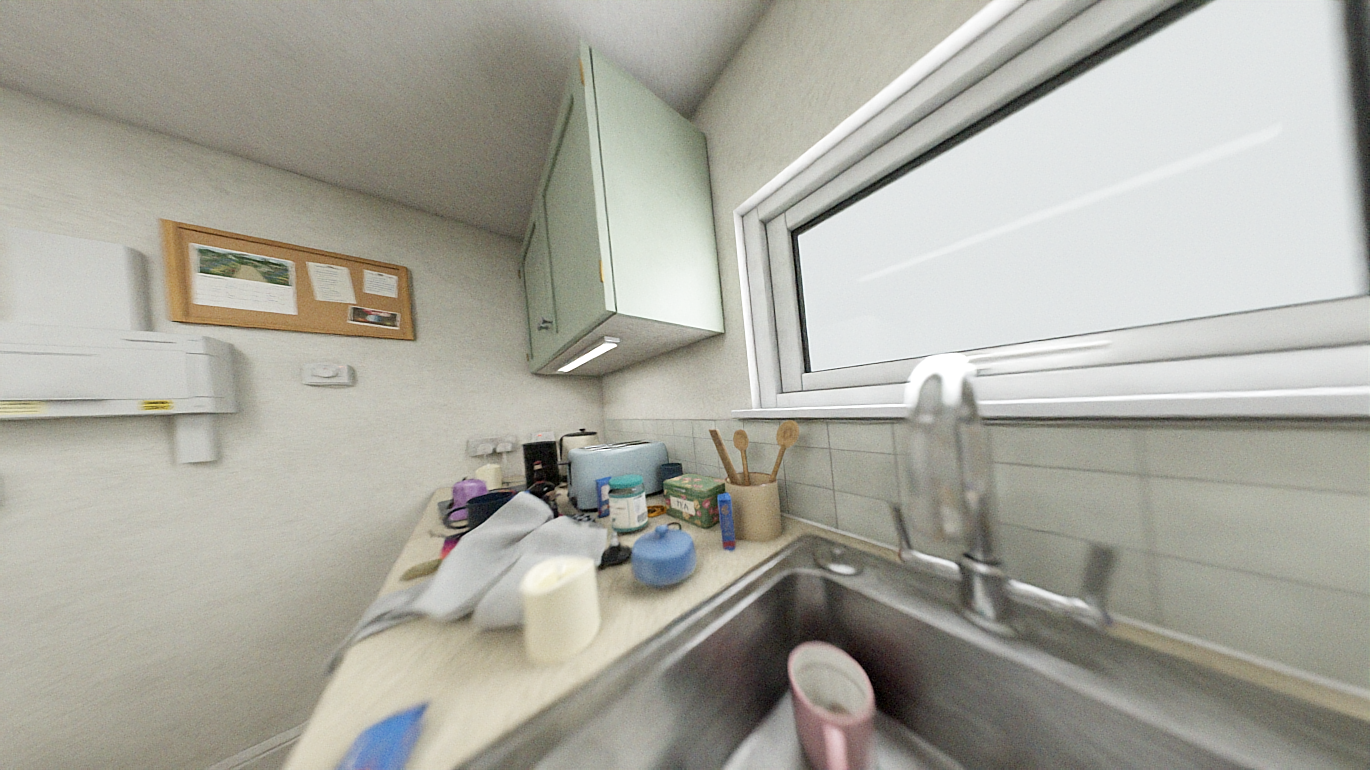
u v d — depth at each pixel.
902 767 0.269
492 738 0.204
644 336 0.669
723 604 0.326
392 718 0.206
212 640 0.687
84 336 0.572
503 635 0.300
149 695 0.635
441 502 0.799
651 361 0.967
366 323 0.876
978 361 0.349
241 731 0.704
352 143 0.736
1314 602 0.210
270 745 0.721
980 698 0.257
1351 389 0.195
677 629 0.292
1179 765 0.184
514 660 0.268
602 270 0.481
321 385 0.819
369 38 0.538
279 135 0.706
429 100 0.648
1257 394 0.209
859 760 0.253
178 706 0.655
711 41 0.571
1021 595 0.260
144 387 0.606
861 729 0.254
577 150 0.556
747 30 0.557
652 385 0.974
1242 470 0.227
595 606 0.300
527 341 1.144
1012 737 0.241
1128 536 0.269
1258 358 0.237
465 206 0.976
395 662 0.274
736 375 0.662
